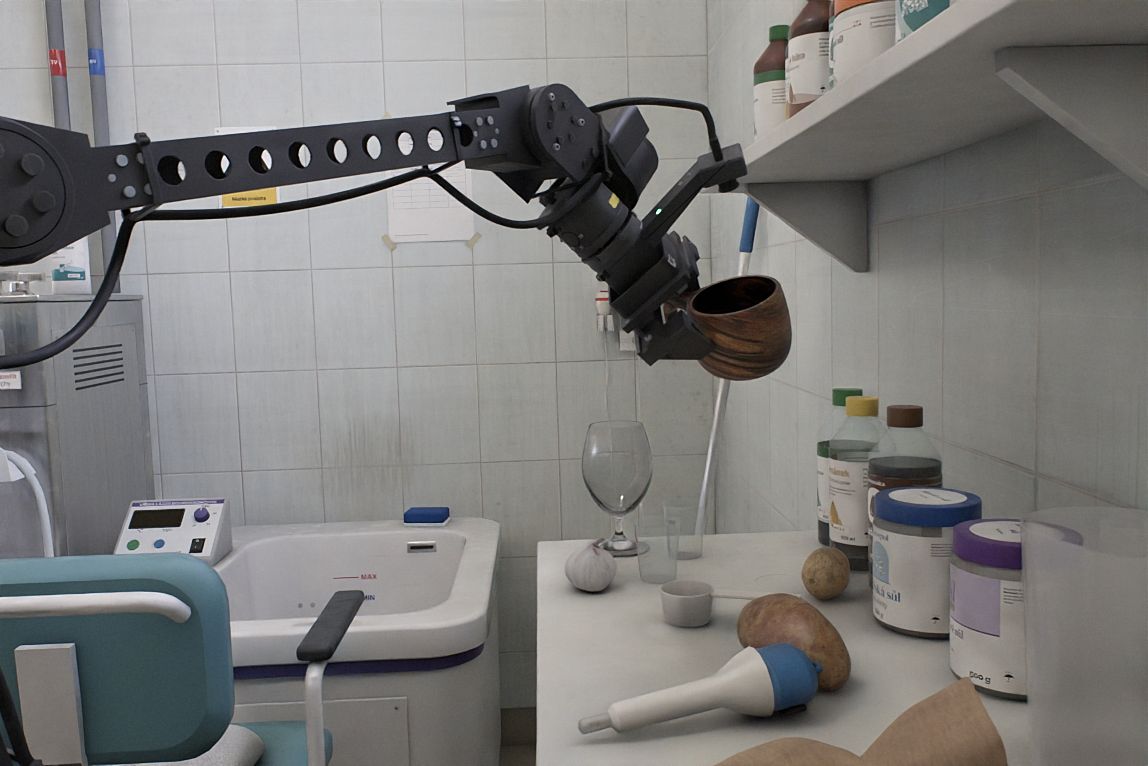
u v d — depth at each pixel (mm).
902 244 1156
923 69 613
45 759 1082
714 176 753
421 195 2381
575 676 741
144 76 2330
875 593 834
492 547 2121
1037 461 856
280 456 2425
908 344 1147
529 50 2366
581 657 780
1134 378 712
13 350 1884
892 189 1182
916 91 683
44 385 1894
